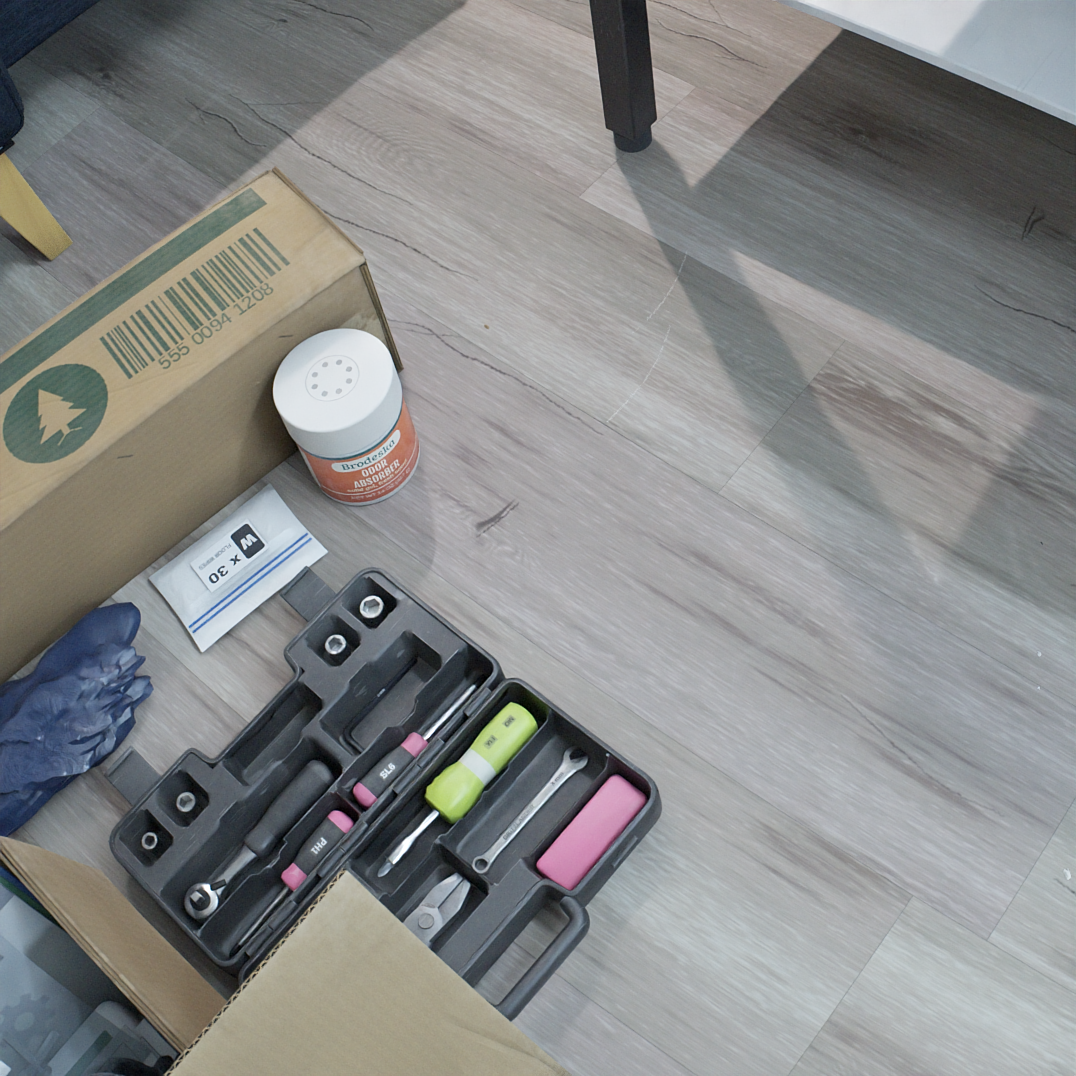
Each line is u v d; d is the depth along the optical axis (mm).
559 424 1139
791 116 1354
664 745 975
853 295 1219
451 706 976
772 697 998
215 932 861
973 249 1250
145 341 1007
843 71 1393
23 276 1244
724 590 1049
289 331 1035
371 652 976
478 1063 757
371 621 1005
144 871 870
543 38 1430
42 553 951
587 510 1091
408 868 912
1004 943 887
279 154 1334
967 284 1226
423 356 1181
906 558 1065
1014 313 1207
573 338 1192
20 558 935
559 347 1186
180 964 767
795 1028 855
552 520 1085
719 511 1090
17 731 921
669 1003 865
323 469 1050
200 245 1066
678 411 1147
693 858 925
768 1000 866
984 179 1303
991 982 871
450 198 1292
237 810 908
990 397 1154
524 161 1320
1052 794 951
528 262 1243
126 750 925
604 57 1237
